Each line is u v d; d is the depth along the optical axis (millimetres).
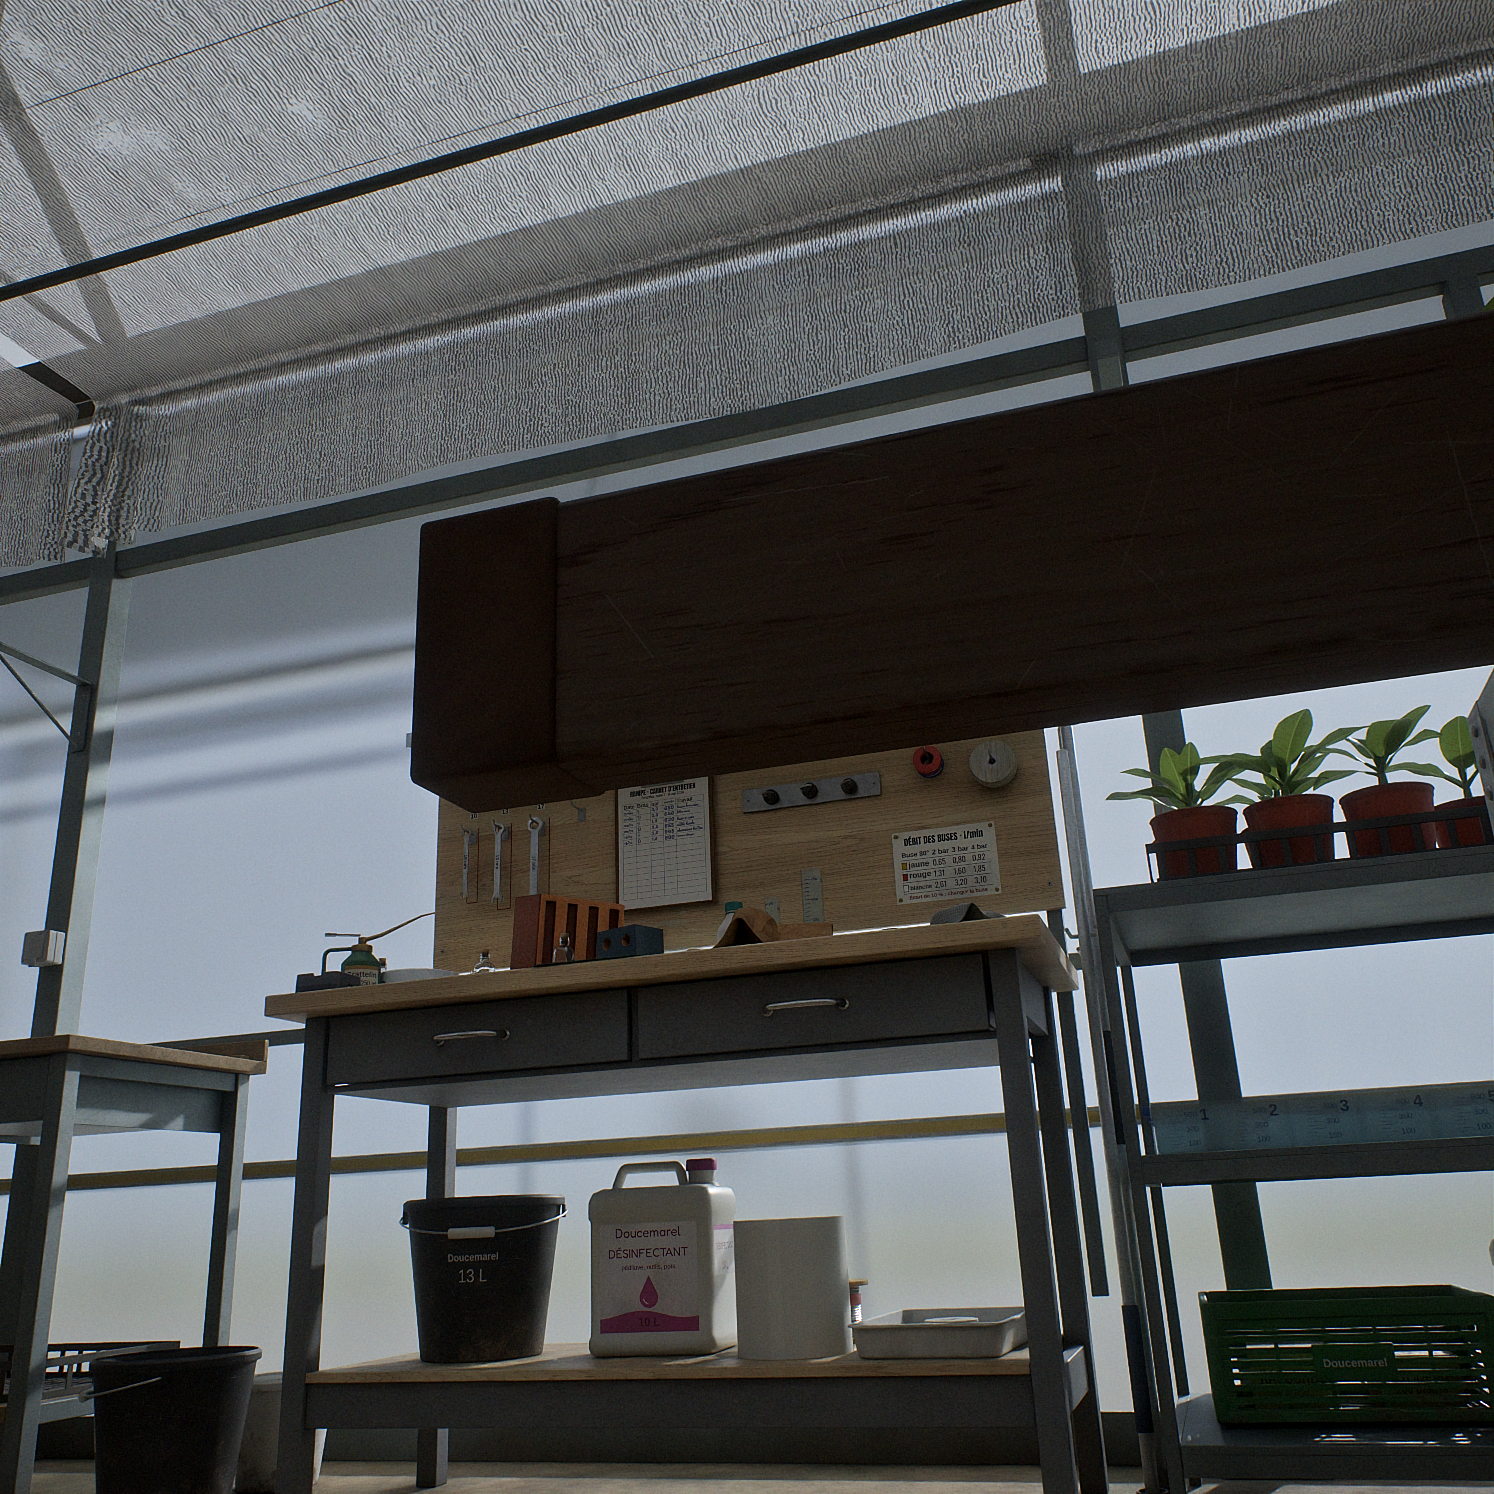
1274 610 257
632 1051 2306
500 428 3473
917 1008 2163
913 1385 2008
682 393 3352
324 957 2596
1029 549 276
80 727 3771
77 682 3792
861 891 2783
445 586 317
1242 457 268
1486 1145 1863
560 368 3476
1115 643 264
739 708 285
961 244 3220
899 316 3223
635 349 3420
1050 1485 1904
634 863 2945
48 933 3520
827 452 297
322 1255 2394
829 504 293
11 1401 2443
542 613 306
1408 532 253
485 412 3507
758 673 286
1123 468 275
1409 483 256
